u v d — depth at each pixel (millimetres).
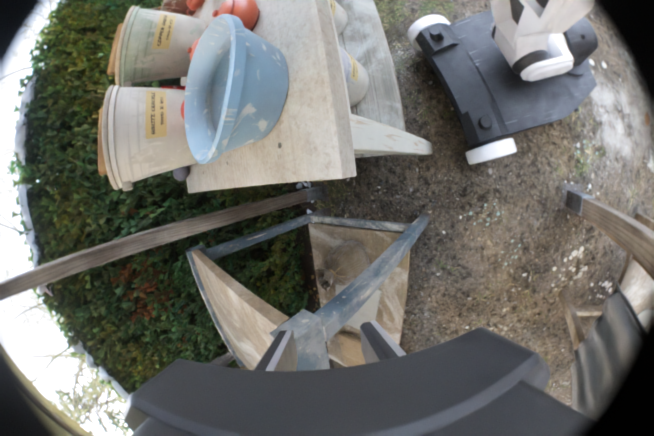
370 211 1034
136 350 525
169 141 344
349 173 199
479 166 624
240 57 129
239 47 125
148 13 199
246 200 1077
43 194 270
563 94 209
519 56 212
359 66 569
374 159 945
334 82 174
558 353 316
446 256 802
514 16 137
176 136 352
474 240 698
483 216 654
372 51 582
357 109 705
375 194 990
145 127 283
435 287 864
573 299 320
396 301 805
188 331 803
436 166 752
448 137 683
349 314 336
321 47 161
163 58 318
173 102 326
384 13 636
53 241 307
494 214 617
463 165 671
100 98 405
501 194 582
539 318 460
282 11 175
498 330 626
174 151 369
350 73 525
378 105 645
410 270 946
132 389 448
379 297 859
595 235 248
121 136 245
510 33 184
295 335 241
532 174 467
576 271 326
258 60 154
